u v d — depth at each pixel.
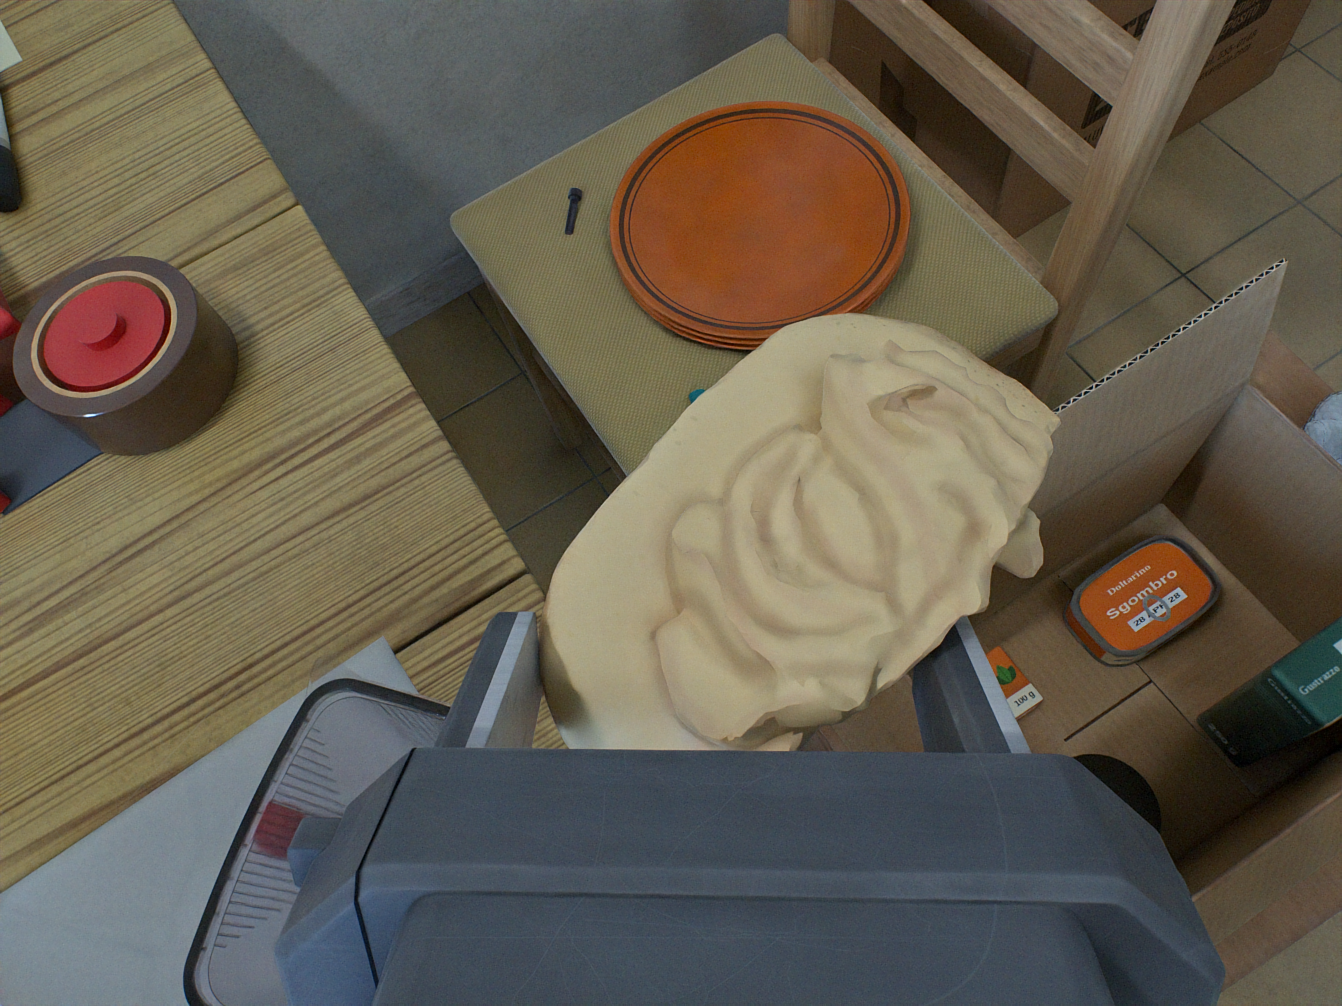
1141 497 0.797
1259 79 1.535
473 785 0.143
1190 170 1.499
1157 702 0.795
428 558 0.558
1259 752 0.719
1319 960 1.076
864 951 0.121
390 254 1.439
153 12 0.771
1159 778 0.772
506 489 1.419
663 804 0.139
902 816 0.136
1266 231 1.442
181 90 0.732
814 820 0.136
